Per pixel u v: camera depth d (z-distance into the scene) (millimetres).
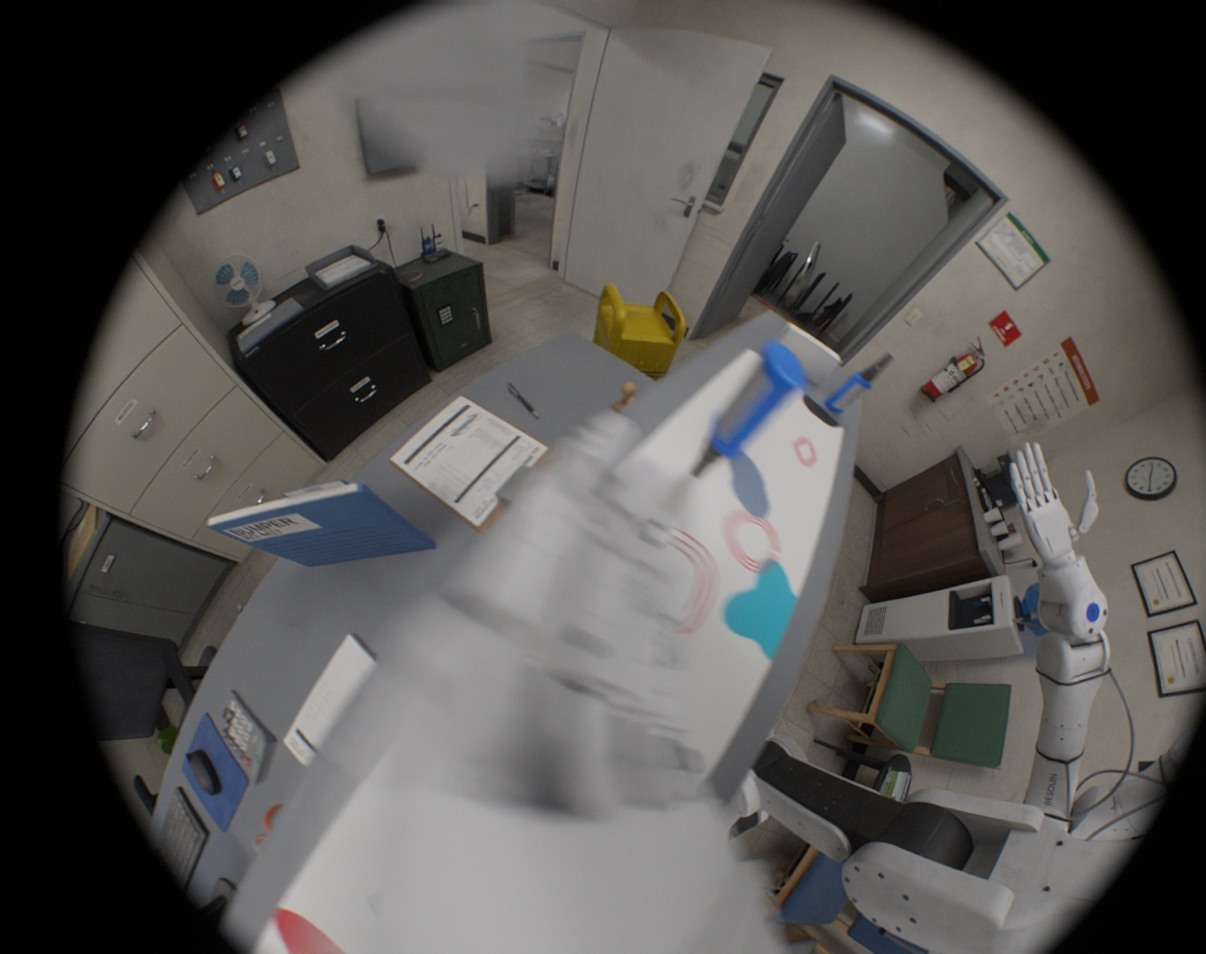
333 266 543
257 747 169
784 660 181
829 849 264
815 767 447
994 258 456
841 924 415
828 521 243
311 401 724
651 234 1380
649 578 79
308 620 304
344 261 568
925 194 1135
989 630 740
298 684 260
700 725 150
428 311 980
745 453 236
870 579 1694
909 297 948
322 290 515
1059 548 166
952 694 866
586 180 1150
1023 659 653
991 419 1036
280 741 205
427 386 1297
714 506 206
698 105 535
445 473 470
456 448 492
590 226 1476
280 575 301
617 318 741
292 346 508
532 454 534
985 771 526
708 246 1386
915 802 230
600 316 881
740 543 202
